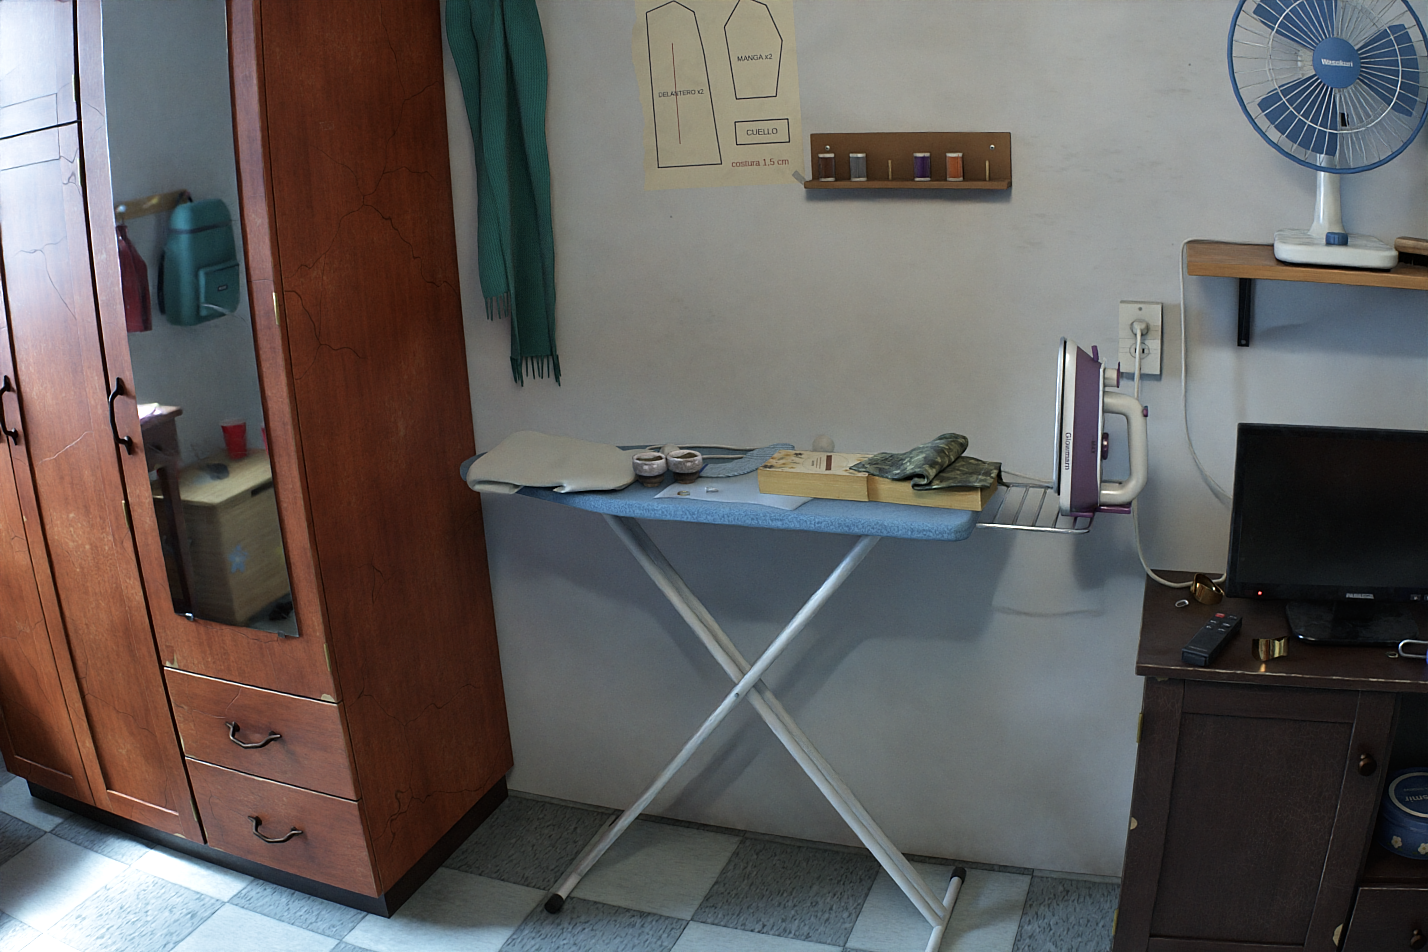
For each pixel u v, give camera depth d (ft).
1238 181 6.159
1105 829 7.492
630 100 7.229
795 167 7.002
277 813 7.419
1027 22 6.315
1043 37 6.309
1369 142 5.827
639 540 7.223
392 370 7.283
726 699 7.100
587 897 7.754
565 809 8.788
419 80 7.285
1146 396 6.673
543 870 8.058
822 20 6.700
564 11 7.205
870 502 6.317
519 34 7.175
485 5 7.209
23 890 7.551
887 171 6.784
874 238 6.967
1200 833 5.957
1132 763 7.305
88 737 8.001
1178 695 5.779
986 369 6.957
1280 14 5.339
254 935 7.302
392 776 7.450
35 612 7.828
